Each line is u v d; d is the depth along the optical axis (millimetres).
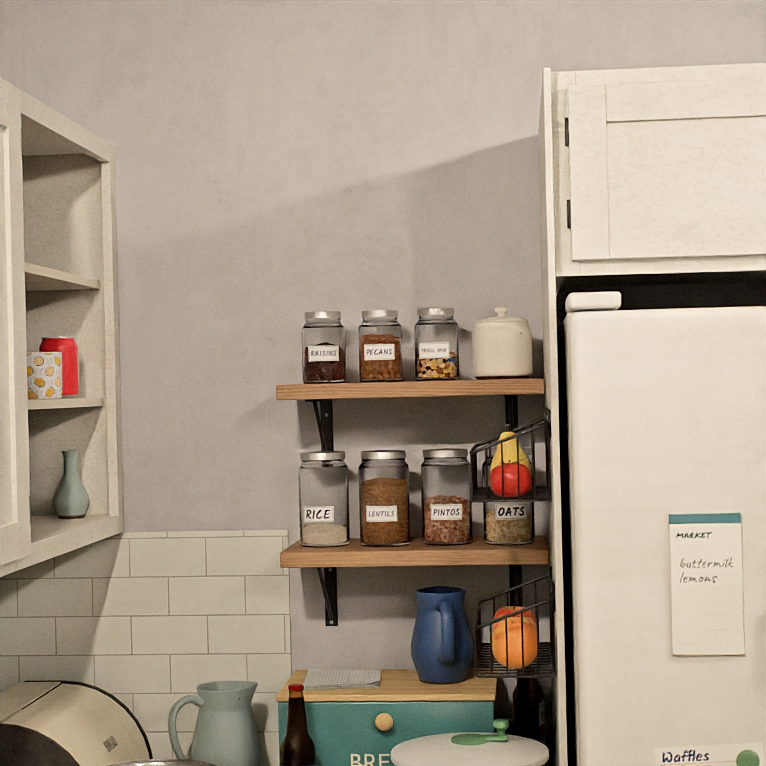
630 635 2130
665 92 2267
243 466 2919
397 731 2614
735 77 2277
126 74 2941
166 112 2934
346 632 2901
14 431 2260
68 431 2933
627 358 2130
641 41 2851
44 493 2937
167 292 2933
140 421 2938
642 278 2670
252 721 2756
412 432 2890
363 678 2740
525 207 2870
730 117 2266
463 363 2881
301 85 2910
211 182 2926
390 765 2615
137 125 2939
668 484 2125
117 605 2933
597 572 2134
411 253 2890
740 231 2257
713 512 2119
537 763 2346
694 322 2122
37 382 2683
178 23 2932
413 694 2615
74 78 2950
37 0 2957
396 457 2722
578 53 2861
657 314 2128
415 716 2611
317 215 2907
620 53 2854
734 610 2110
